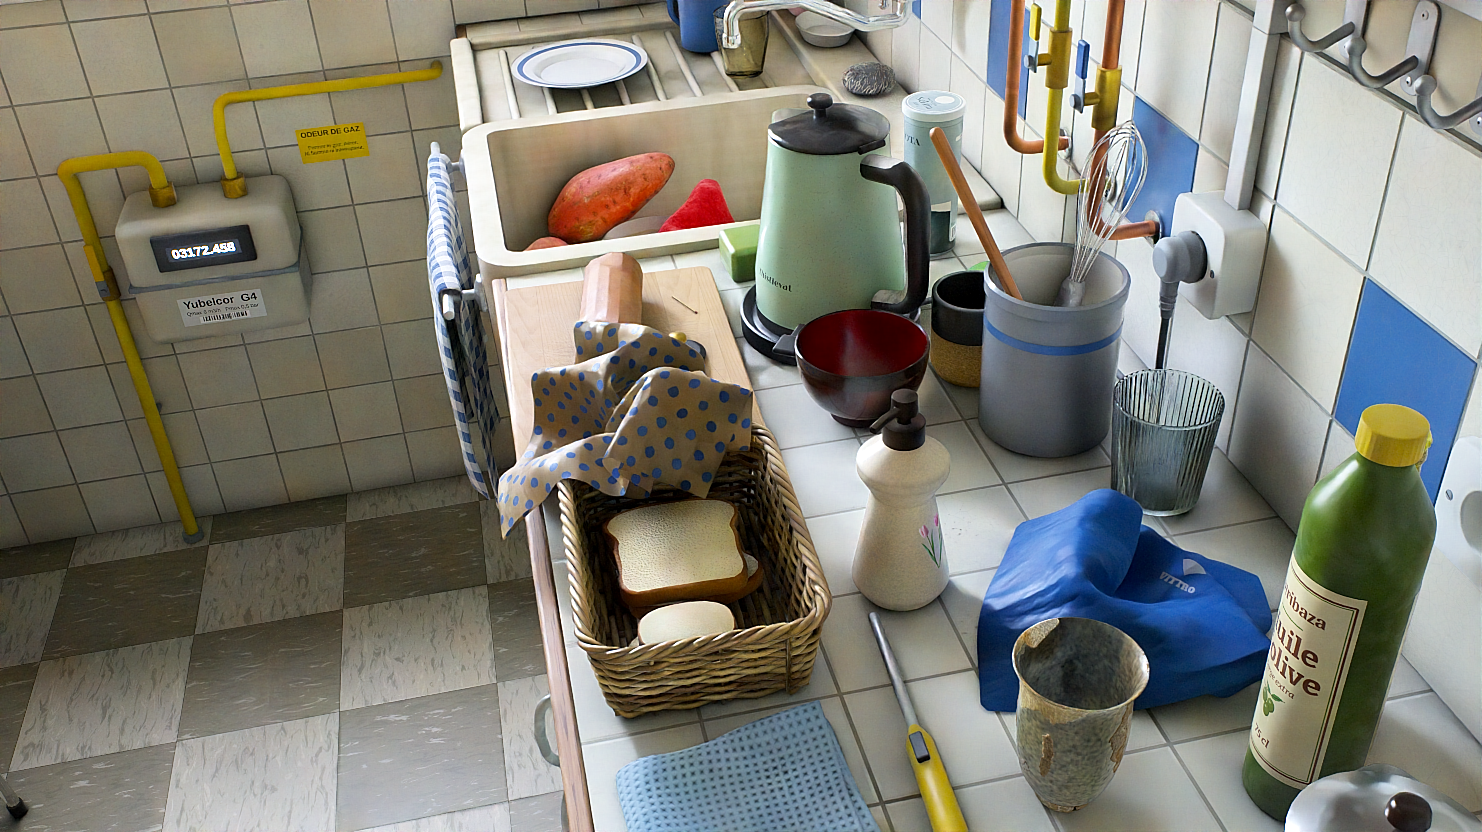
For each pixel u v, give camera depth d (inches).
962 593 41.50
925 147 56.51
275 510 104.15
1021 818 34.50
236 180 86.23
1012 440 46.86
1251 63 40.34
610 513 44.63
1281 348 41.98
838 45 80.04
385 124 90.53
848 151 48.62
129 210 85.95
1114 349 45.28
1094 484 45.63
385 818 79.34
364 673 89.24
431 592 95.54
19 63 83.70
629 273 54.14
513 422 50.22
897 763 36.15
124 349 92.21
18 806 80.15
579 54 81.54
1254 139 41.12
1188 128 45.41
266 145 89.61
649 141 74.29
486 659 89.80
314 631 92.78
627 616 41.04
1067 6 47.40
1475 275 33.08
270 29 85.73
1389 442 28.14
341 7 85.93
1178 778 35.32
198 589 96.93
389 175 92.47
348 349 98.84
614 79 76.84
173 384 97.43
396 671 89.26
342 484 104.91
